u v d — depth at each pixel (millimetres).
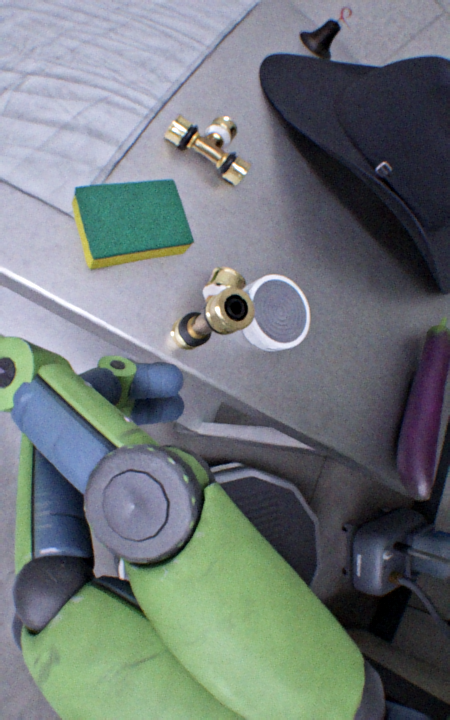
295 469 1363
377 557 1206
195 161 296
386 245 400
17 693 863
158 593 52
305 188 350
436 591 1335
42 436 67
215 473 961
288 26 381
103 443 65
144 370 133
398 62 282
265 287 293
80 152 249
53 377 71
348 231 372
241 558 55
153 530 57
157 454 60
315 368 333
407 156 315
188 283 285
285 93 339
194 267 288
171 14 296
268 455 1315
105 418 68
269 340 292
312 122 334
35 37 233
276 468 1326
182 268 283
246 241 311
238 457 1263
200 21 312
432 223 375
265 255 319
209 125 287
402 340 396
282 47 368
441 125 286
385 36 402
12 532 934
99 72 258
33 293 243
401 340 395
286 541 1015
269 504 998
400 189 345
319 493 1407
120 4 271
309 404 326
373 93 298
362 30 408
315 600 57
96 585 57
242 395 297
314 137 324
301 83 343
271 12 371
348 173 385
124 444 65
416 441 342
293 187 343
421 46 390
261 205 323
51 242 241
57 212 244
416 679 978
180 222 260
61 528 66
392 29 386
